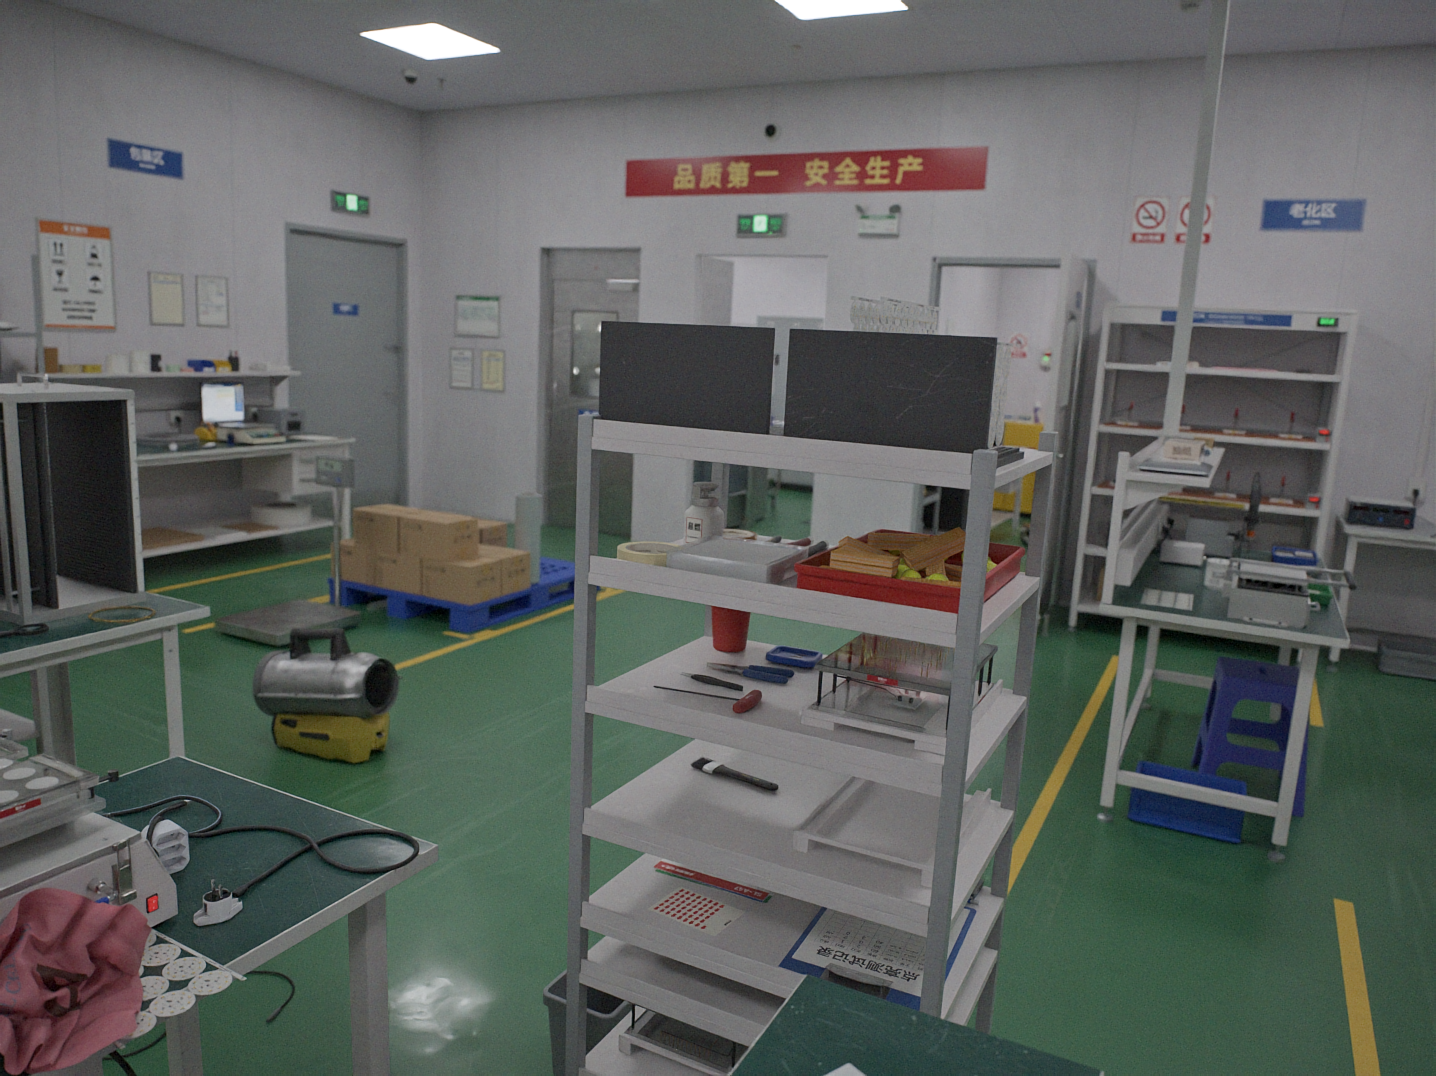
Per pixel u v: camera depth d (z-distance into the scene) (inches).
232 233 270.31
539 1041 88.06
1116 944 106.95
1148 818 135.13
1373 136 211.75
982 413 49.86
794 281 437.36
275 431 257.83
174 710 107.09
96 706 157.93
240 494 283.11
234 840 59.82
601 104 293.71
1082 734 167.18
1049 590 247.00
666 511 303.28
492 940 102.55
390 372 329.44
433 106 314.42
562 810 131.70
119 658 180.69
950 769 52.05
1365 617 225.23
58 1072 41.11
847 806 66.78
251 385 281.74
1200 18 198.78
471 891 111.41
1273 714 171.72
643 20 219.88
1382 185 212.30
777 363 428.07
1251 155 222.49
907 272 260.79
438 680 178.16
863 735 58.64
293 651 145.44
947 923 53.47
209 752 143.46
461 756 146.82
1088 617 243.88
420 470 344.23
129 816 61.94
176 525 266.93
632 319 303.74
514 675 182.80
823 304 432.97
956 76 248.35
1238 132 222.97
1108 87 233.47
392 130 314.13
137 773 67.87
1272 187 221.56
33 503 99.96
